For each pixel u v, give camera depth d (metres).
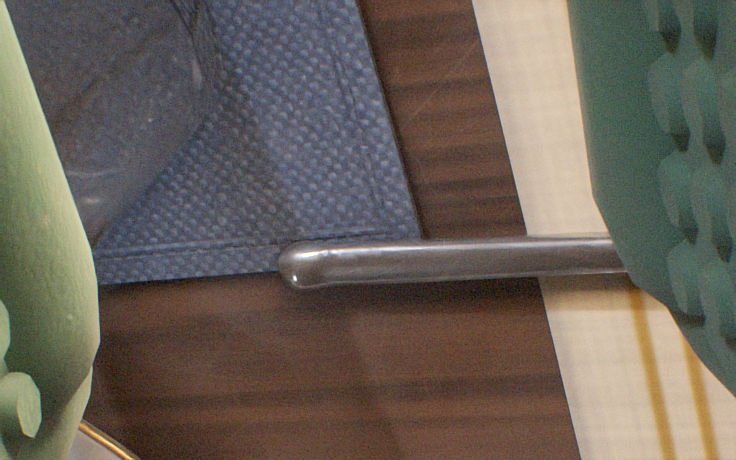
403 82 0.359
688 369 0.368
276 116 0.370
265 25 0.360
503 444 0.396
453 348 0.387
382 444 0.407
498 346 0.383
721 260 0.069
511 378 0.386
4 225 0.074
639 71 0.070
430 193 0.370
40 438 0.082
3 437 0.076
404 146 0.366
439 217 0.372
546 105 0.349
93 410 0.432
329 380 0.403
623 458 0.385
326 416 0.409
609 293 0.366
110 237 0.399
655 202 0.074
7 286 0.075
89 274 0.081
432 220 0.373
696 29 0.061
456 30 0.349
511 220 0.367
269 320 0.400
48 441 0.082
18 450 0.078
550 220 0.362
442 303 0.382
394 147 0.363
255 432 0.418
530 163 0.357
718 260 0.069
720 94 0.060
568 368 0.378
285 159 0.374
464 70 0.353
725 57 0.061
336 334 0.396
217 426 0.421
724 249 0.068
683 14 0.062
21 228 0.075
